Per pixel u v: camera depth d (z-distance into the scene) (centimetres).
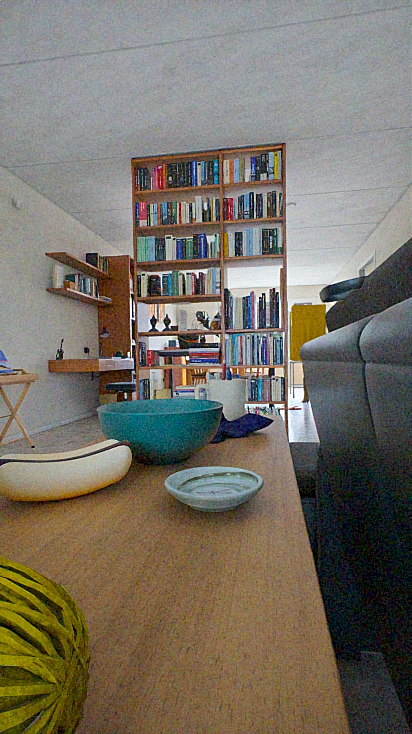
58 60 251.9
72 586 25.3
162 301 384.1
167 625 21.4
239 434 71.6
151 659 19.1
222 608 22.8
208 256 385.2
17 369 362.7
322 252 715.4
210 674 18.1
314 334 747.9
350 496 59.1
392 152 370.9
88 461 41.1
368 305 57.8
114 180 416.8
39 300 440.9
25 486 37.9
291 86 278.6
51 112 303.2
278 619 21.8
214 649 19.6
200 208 362.4
